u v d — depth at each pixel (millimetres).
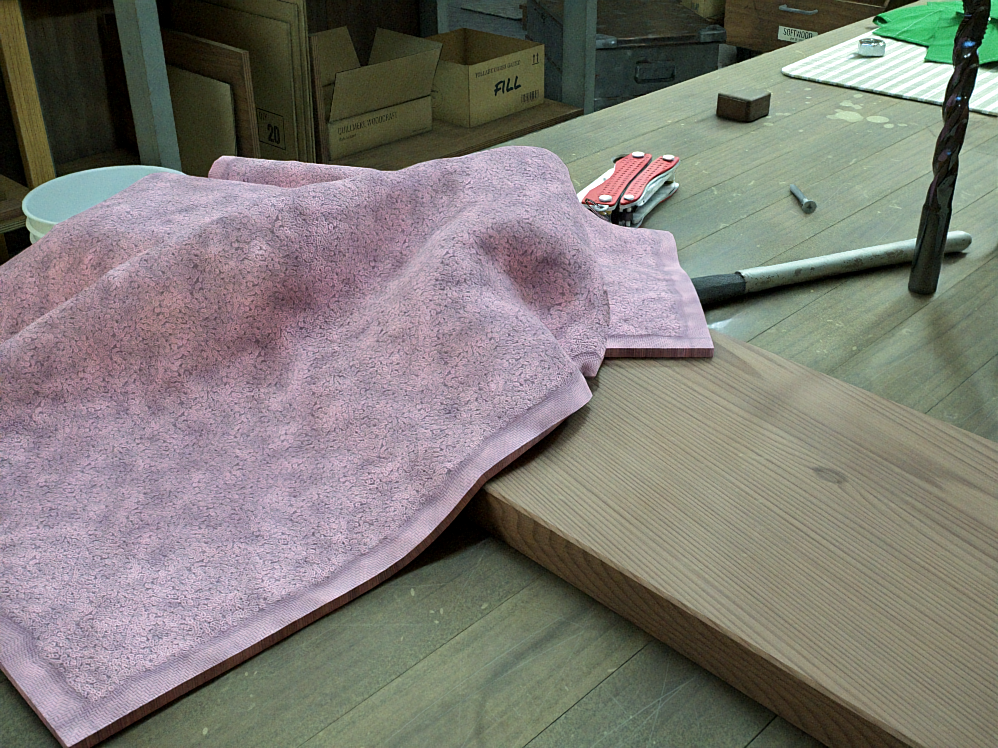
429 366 404
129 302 423
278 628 329
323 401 410
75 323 422
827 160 682
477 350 403
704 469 372
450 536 372
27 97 2268
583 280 439
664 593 320
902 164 675
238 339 425
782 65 869
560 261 438
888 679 290
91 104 2795
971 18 464
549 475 370
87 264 451
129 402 420
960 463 374
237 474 395
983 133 724
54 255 455
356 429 397
